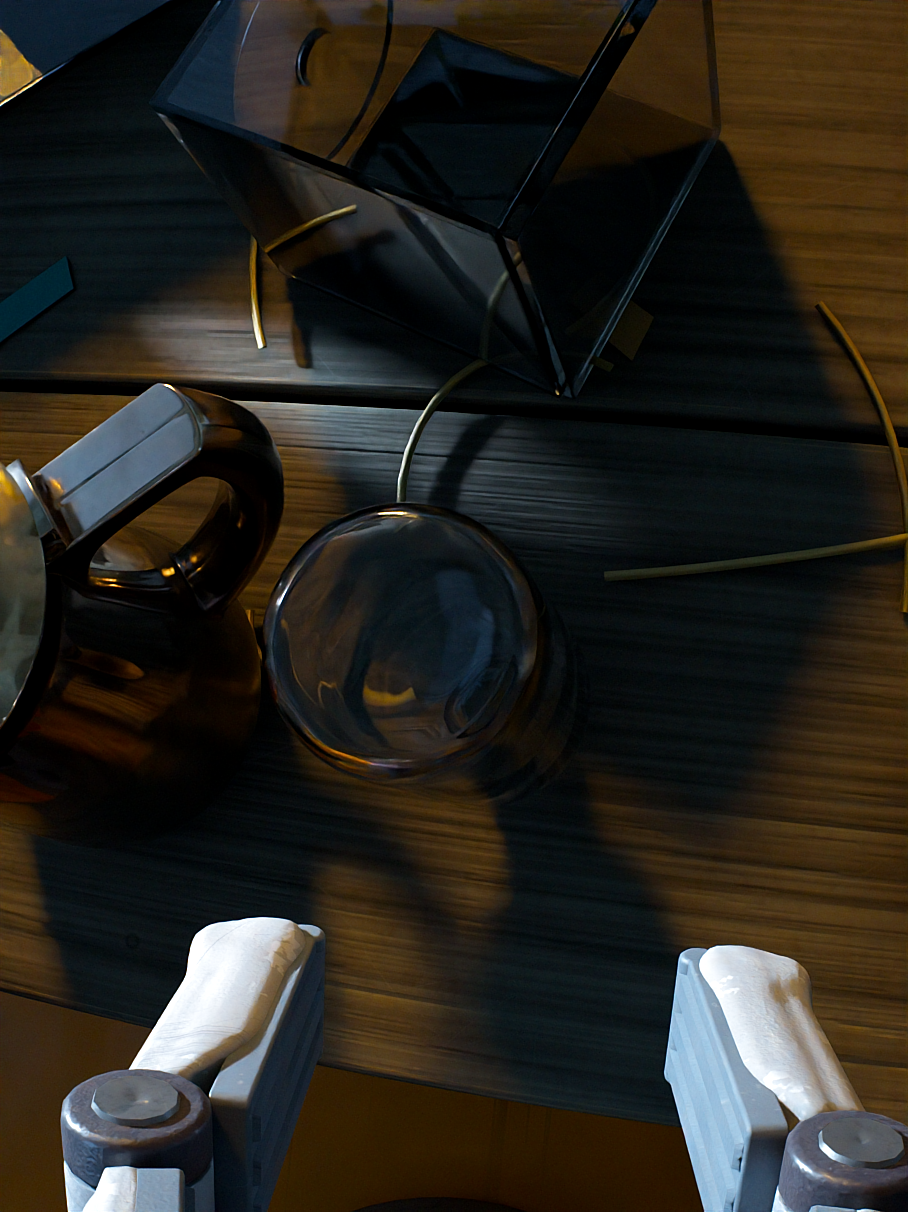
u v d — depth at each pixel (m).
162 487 0.200
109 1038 0.431
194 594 0.250
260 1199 0.102
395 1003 0.264
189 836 0.282
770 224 0.280
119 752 0.227
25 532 0.193
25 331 0.319
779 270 0.278
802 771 0.256
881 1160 0.090
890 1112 0.238
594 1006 0.255
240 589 0.250
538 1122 0.394
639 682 0.267
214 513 0.244
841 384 0.270
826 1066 0.108
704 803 0.259
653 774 0.262
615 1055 0.252
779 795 0.256
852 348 0.268
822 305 0.271
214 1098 0.099
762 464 0.270
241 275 0.308
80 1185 0.091
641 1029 0.252
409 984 0.265
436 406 0.286
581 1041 0.255
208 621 0.251
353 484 0.290
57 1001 0.282
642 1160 0.384
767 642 0.262
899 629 0.257
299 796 0.278
